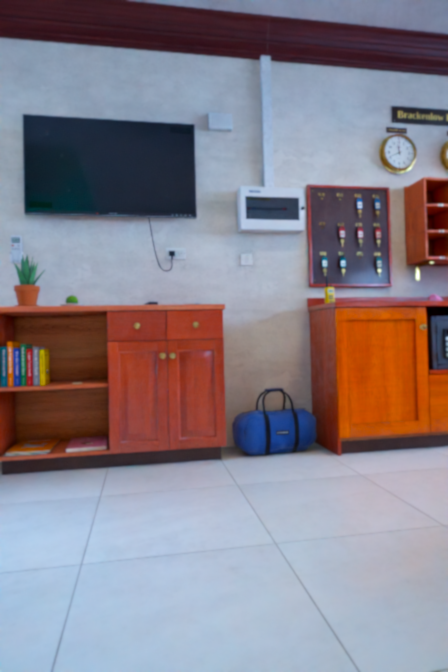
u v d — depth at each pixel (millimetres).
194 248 2765
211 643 980
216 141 2804
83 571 1302
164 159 2662
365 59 2975
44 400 2585
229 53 2808
